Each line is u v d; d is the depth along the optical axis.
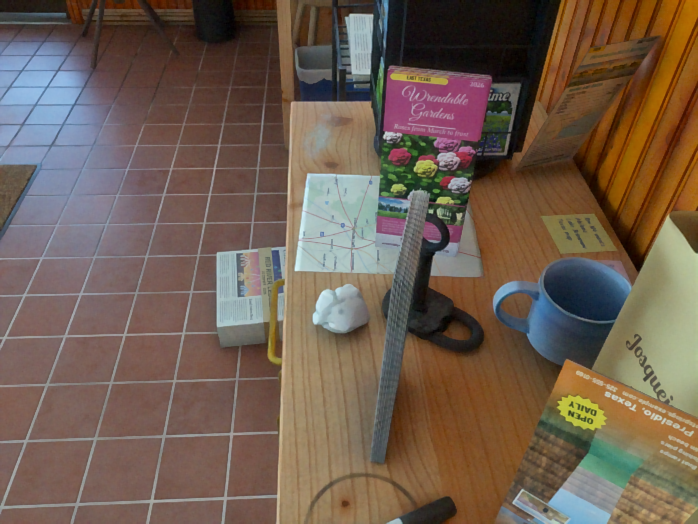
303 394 0.598
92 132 2.385
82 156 2.262
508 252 0.761
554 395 0.376
